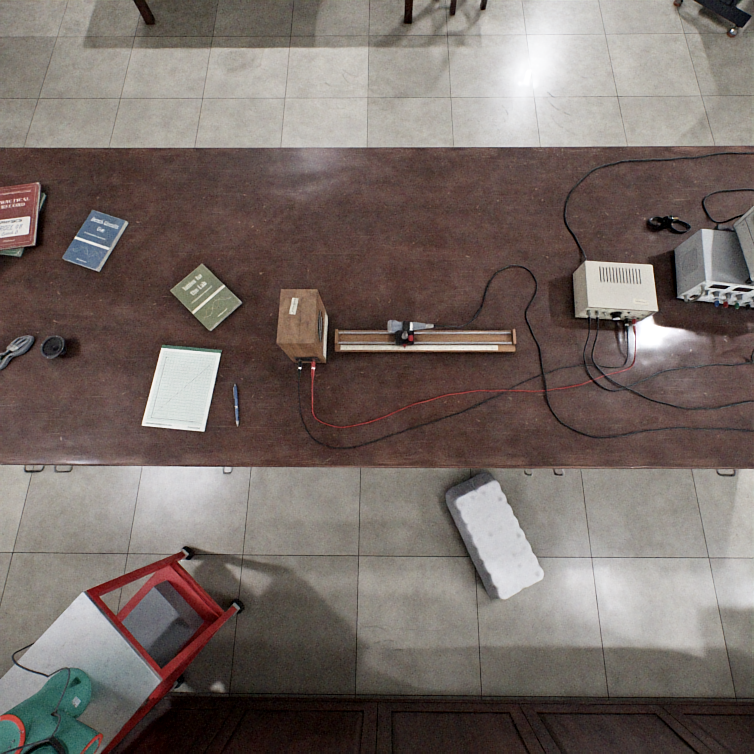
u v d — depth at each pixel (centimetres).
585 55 285.1
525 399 127.9
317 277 140.9
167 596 166.5
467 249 143.2
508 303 137.2
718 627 186.1
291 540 199.2
